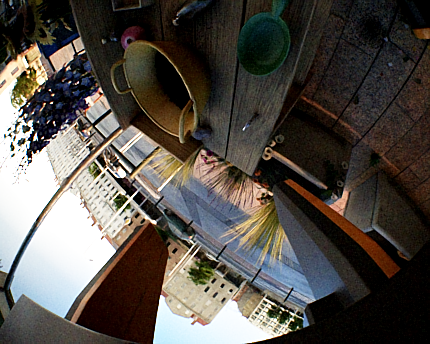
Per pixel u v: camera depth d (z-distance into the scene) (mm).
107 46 357
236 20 214
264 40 215
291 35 188
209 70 337
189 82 277
